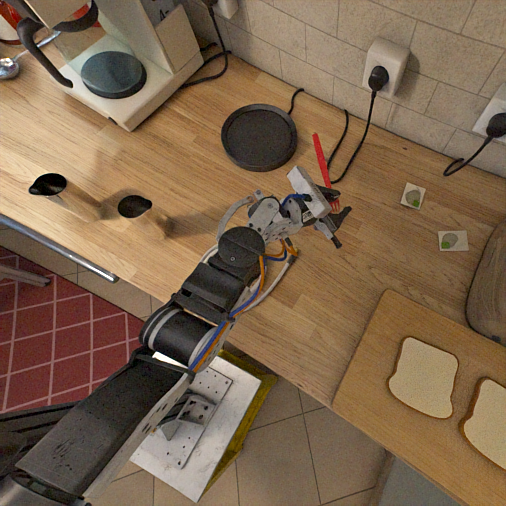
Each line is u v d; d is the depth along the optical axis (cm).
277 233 47.5
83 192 63.0
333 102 78.0
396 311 58.7
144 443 91.3
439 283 62.9
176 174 71.8
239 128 74.4
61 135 74.7
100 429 31.2
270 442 133.5
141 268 64.0
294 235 66.7
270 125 74.8
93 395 33.2
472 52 54.9
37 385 142.0
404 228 67.2
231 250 41.7
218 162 73.1
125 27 73.1
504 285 49.6
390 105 70.2
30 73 80.1
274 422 135.9
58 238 66.2
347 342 58.8
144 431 34.2
